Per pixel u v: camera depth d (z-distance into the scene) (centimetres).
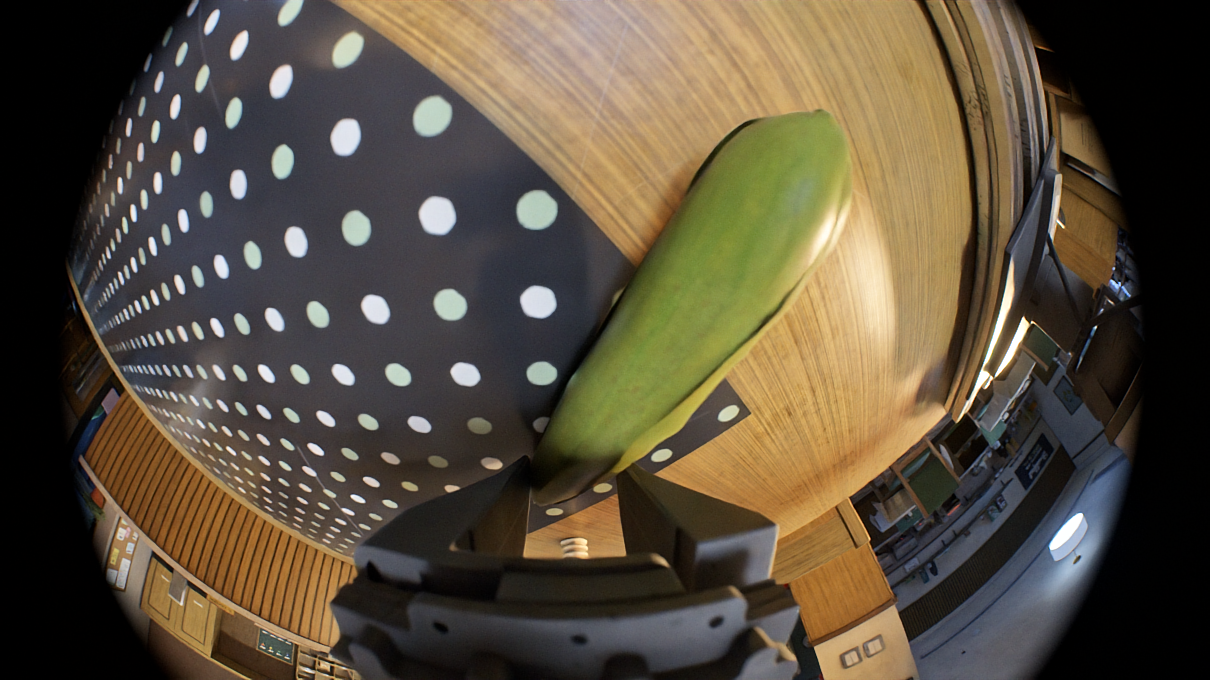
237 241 5.4
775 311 5.7
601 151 6.9
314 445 11.9
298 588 81.1
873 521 221.2
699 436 14.4
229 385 8.6
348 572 115.4
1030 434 145.5
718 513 6.3
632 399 7.2
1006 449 181.2
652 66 5.5
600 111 6.2
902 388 16.4
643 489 8.5
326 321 8.2
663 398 7.1
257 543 75.8
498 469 14.0
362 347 9.1
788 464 18.7
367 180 6.0
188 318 5.8
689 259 5.6
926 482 135.1
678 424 8.1
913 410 19.7
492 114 5.9
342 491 14.7
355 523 17.9
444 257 7.9
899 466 161.7
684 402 7.0
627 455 8.6
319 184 5.6
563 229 8.0
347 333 8.6
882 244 9.1
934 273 10.3
